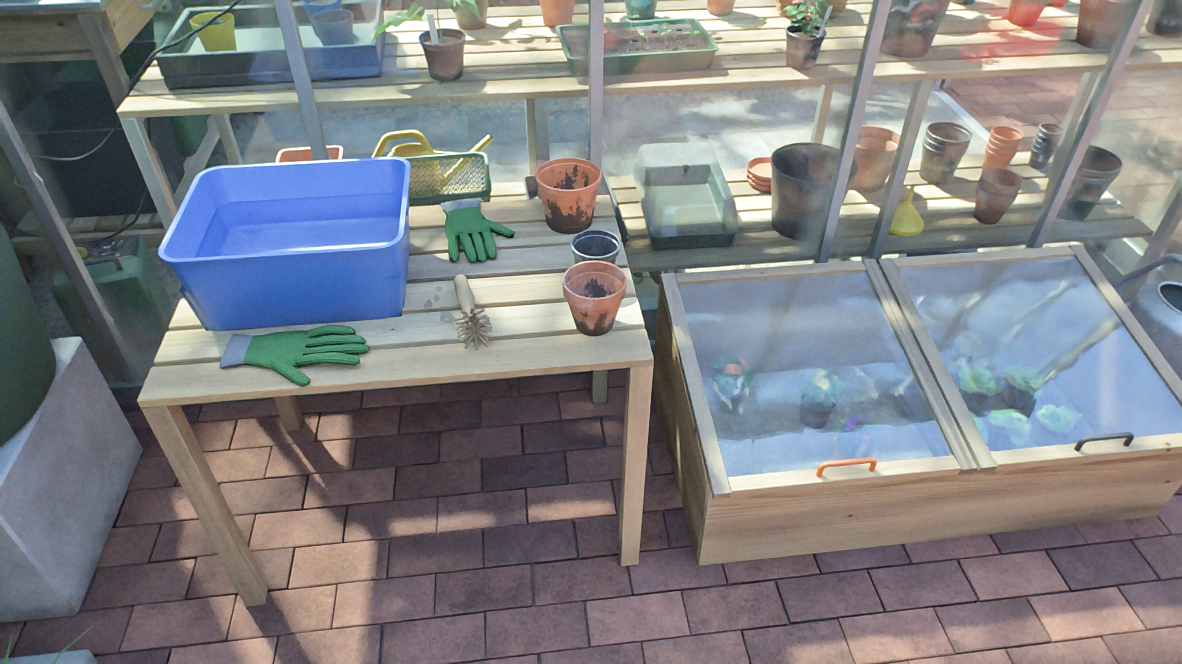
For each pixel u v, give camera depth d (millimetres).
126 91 2168
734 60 1875
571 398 2144
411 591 1702
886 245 2211
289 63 1570
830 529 1723
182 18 1852
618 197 2396
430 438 2033
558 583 1720
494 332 1399
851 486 1629
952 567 1754
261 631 1631
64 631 1628
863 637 1629
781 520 1677
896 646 1614
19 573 1538
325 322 1411
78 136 2310
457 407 2115
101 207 2477
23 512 1500
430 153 2291
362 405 2120
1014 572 1747
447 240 1615
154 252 2644
